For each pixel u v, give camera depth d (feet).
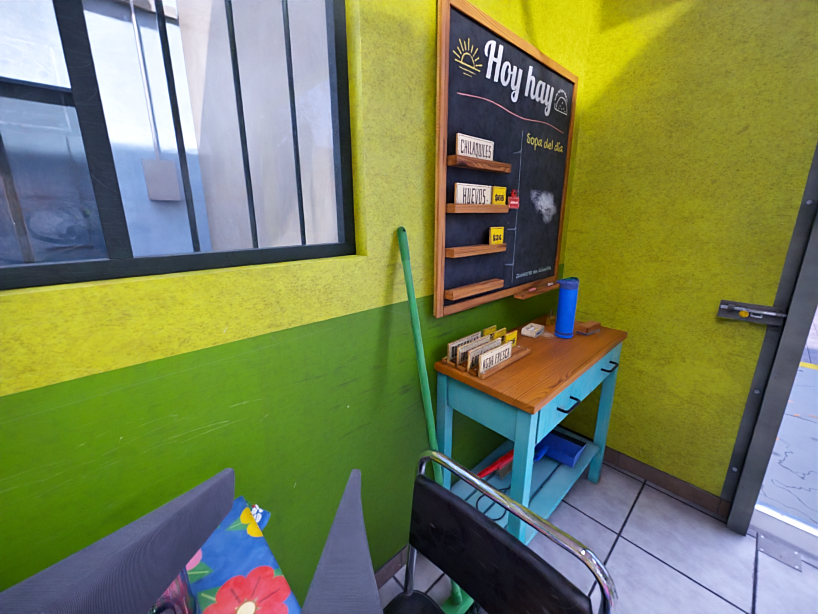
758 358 4.237
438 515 2.116
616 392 5.586
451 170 3.362
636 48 4.628
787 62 3.672
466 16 3.129
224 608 1.579
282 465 2.730
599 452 5.234
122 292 1.848
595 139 5.190
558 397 3.397
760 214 4.021
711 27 4.058
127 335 1.897
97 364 1.829
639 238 4.981
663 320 4.930
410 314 3.169
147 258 2.038
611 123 4.997
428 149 3.213
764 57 3.788
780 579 3.945
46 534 1.804
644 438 5.385
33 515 1.755
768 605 3.683
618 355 4.776
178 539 0.321
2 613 0.199
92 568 0.241
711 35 4.070
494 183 3.899
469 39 3.209
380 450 3.498
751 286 4.183
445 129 3.163
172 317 2.030
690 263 4.589
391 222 3.062
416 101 3.011
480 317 4.346
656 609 3.657
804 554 4.233
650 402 5.236
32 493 1.738
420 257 3.400
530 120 4.183
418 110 3.045
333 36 2.593
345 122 2.772
